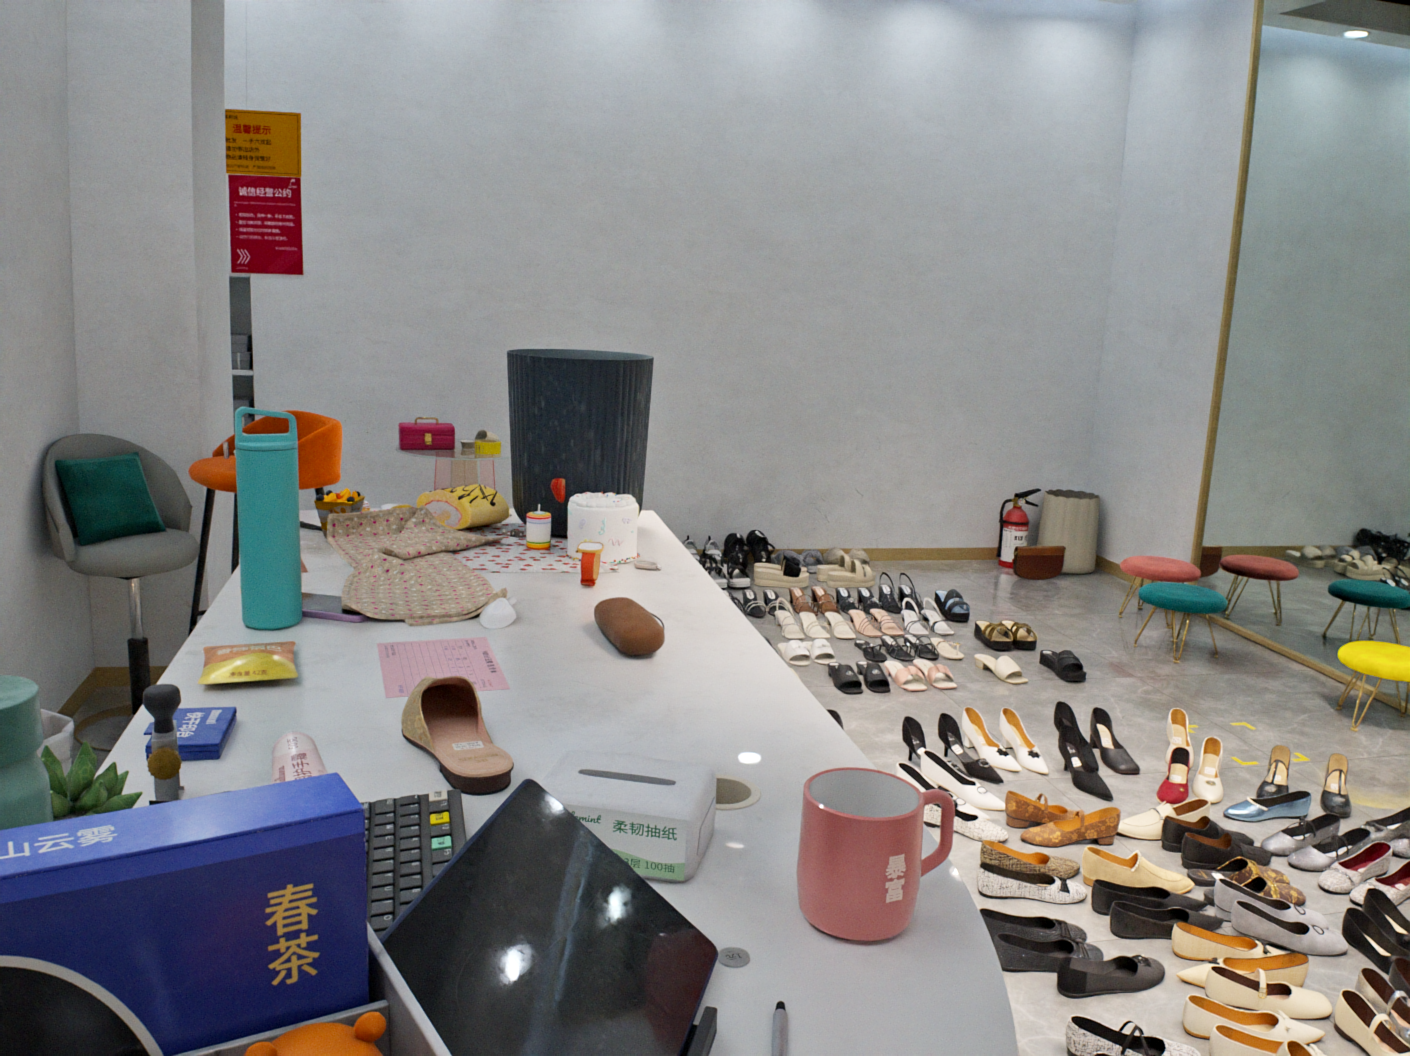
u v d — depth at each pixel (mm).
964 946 802
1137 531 5616
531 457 1937
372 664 1316
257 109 4842
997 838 2900
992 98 5514
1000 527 5847
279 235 4962
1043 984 2318
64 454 3226
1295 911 2546
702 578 1762
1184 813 3039
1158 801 3197
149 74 3346
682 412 5510
